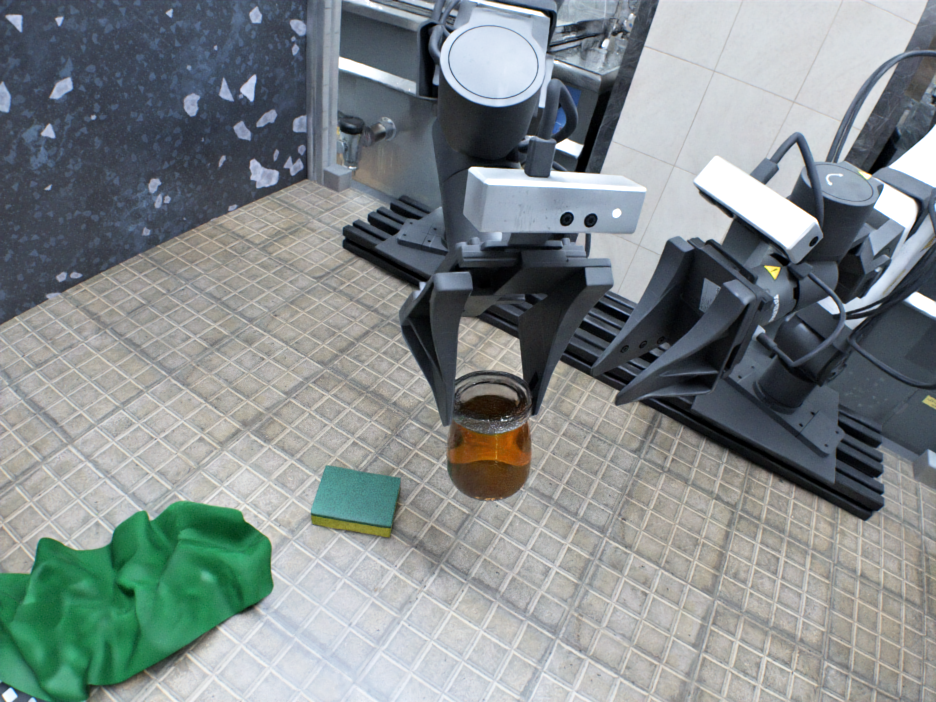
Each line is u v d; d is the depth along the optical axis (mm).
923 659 515
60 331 637
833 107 1201
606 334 775
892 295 516
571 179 262
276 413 612
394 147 2084
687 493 634
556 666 466
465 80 272
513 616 493
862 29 1078
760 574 568
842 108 1191
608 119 1499
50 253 645
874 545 622
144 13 596
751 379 724
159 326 675
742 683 478
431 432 632
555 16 376
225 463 553
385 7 1749
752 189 335
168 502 510
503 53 277
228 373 641
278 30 786
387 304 788
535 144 246
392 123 2018
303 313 742
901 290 509
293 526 518
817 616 540
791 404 676
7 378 571
